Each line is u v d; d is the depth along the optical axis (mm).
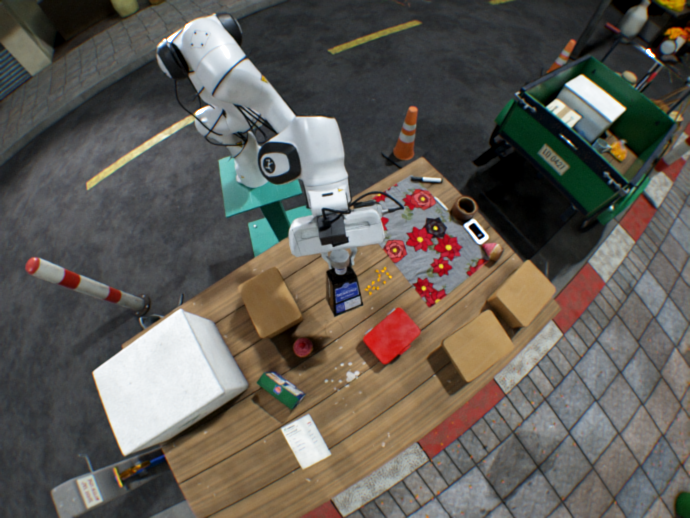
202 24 453
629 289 1587
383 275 984
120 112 2742
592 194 1269
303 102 2464
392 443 775
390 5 3216
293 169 500
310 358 895
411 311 928
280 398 736
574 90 1477
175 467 774
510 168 2039
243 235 1970
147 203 2165
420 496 1280
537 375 1464
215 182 2177
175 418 645
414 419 797
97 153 2506
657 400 1277
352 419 813
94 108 2869
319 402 850
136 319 1785
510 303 821
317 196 495
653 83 2483
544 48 2729
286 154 488
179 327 739
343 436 794
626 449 1202
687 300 1490
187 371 691
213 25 462
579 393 1386
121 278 1917
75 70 3195
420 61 2631
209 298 996
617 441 1233
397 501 1281
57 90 3034
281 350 911
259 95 550
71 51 3566
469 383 822
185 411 651
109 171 2372
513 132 1537
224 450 794
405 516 1247
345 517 1268
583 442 1270
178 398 665
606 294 1597
